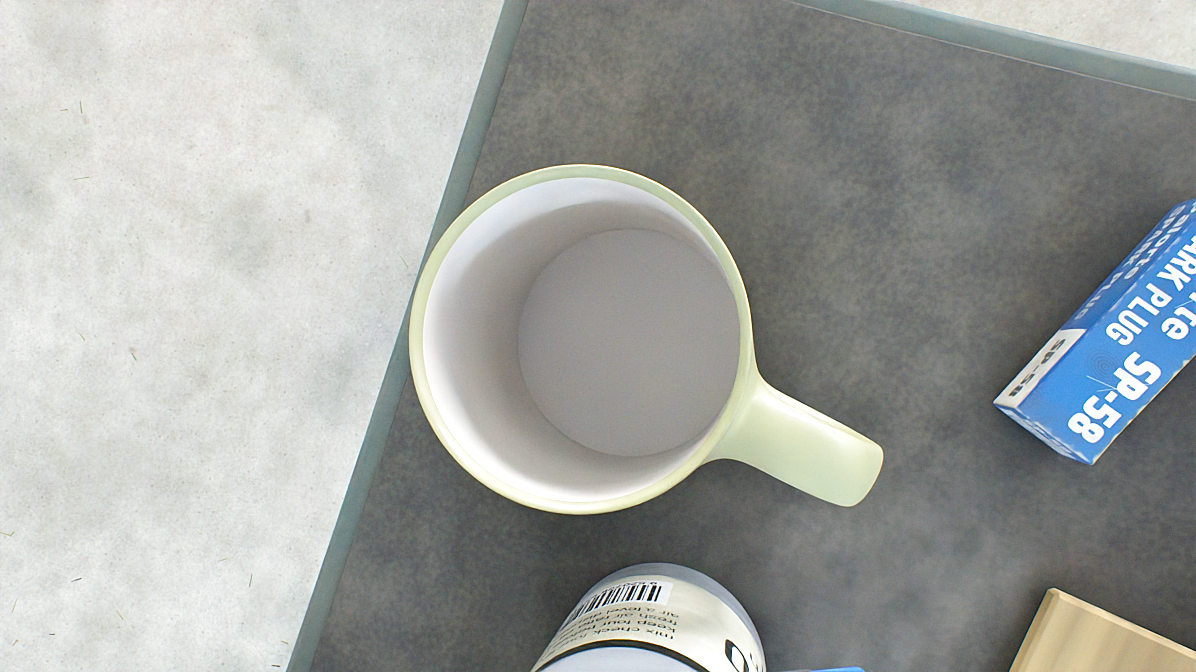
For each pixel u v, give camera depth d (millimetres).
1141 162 356
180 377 1306
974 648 367
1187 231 325
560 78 394
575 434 391
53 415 1340
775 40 379
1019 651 361
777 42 378
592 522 393
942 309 368
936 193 368
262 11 1280
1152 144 355
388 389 413
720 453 278
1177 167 354
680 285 382
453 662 405
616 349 387
